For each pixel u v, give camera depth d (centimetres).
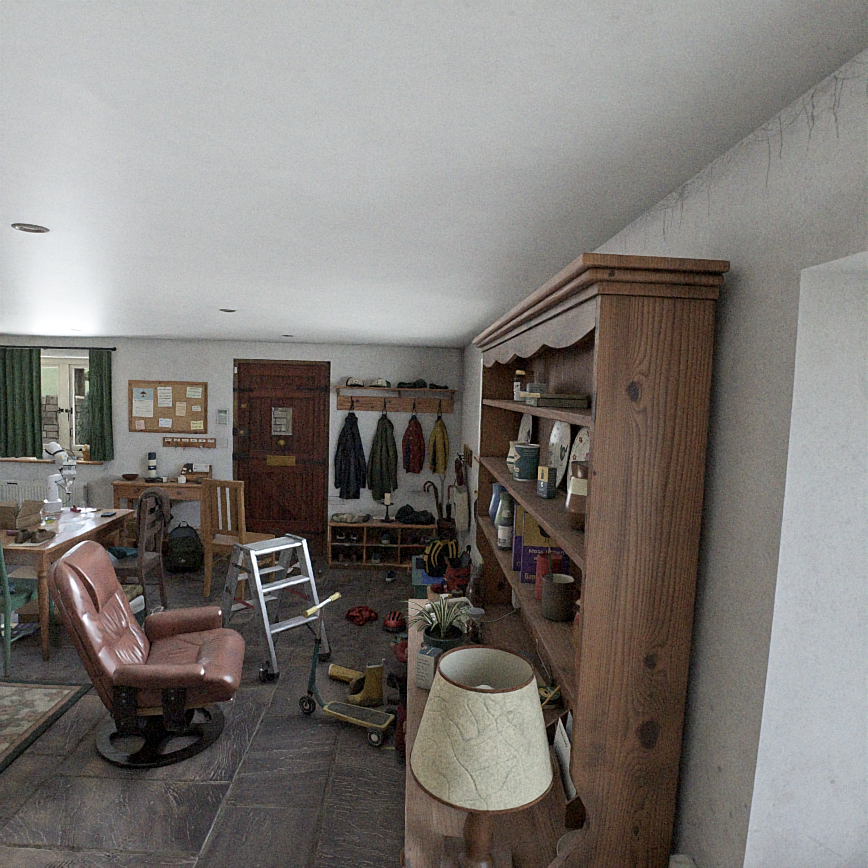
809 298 76.7
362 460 592.1
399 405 594.9
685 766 103.5
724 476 94.8
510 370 249.9
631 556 97.5
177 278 234.1
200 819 233.6
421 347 592.8
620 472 96.2
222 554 601.7
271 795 250.5
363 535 604.0
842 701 81.8
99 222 151.5
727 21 61.5
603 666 99.0
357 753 283.0
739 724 87.2
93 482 593.0
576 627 109.3
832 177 70.3
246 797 248.3
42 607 355.4
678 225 113.8
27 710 302.0
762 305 85.2
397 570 575.8
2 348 572.1
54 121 91.0
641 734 100.3
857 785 83.1
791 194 78.5
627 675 99.3
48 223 152.8
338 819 237.8
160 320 400.0
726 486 94.1
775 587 80.1
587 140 94.3
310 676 311.9
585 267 91.8
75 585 255.2
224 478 597.2
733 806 87.4
